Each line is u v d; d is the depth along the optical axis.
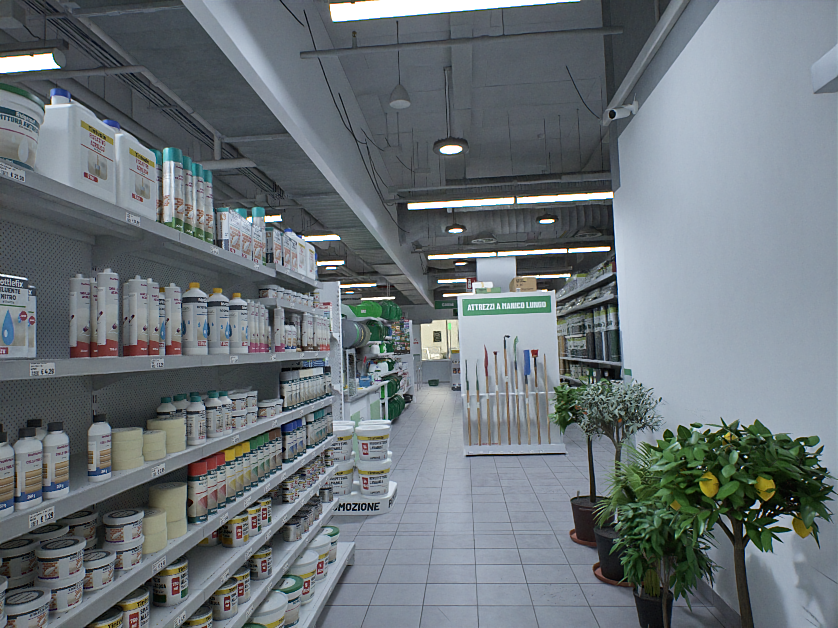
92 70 4.535
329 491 3.740
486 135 8.164
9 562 1.293
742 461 1.881
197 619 1.900
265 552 2.511
